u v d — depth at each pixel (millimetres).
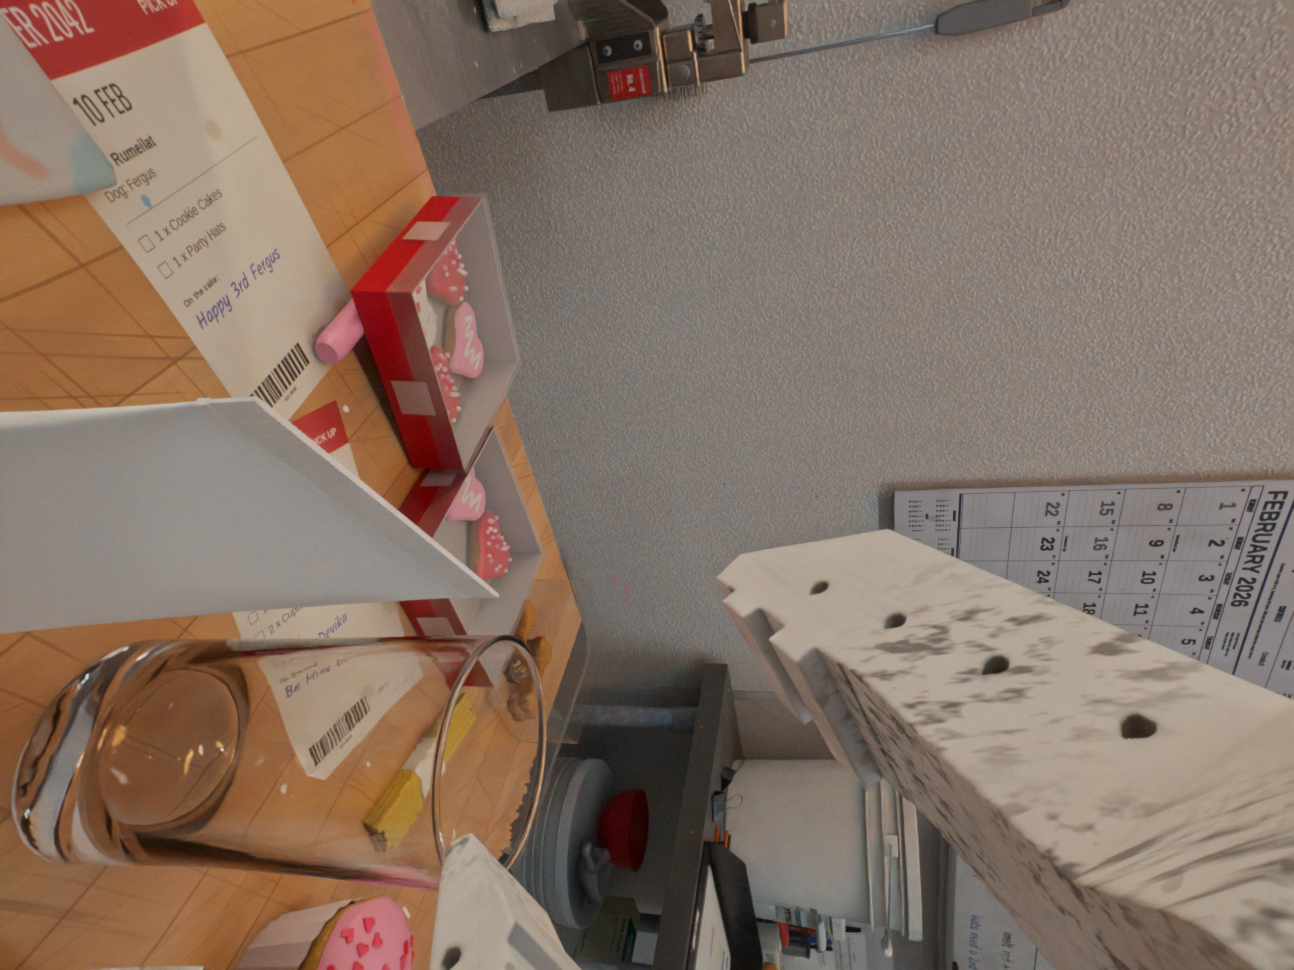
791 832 1388
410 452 401
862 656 65
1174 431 1107
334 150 359
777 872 1389
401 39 444
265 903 309
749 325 1131
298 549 117
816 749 1645
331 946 286
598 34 741
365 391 374
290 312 327
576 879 1469
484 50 542
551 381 1249
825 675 71
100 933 251
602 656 1608
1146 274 998
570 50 763
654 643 1557
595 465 1329
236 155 303
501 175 1077
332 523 112
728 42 743
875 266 1051
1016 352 1083
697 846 1229
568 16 705
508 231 1120
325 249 350
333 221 356
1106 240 984
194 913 279
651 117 998
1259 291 991
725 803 1330
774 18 731
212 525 107
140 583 118
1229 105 896
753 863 1401
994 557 1265
